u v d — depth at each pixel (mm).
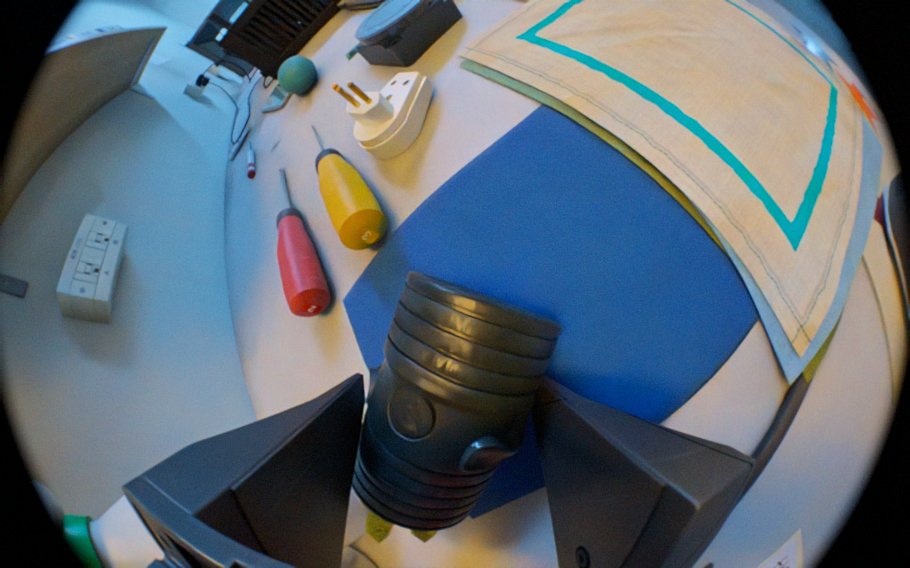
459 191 133
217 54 950
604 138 100
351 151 186
